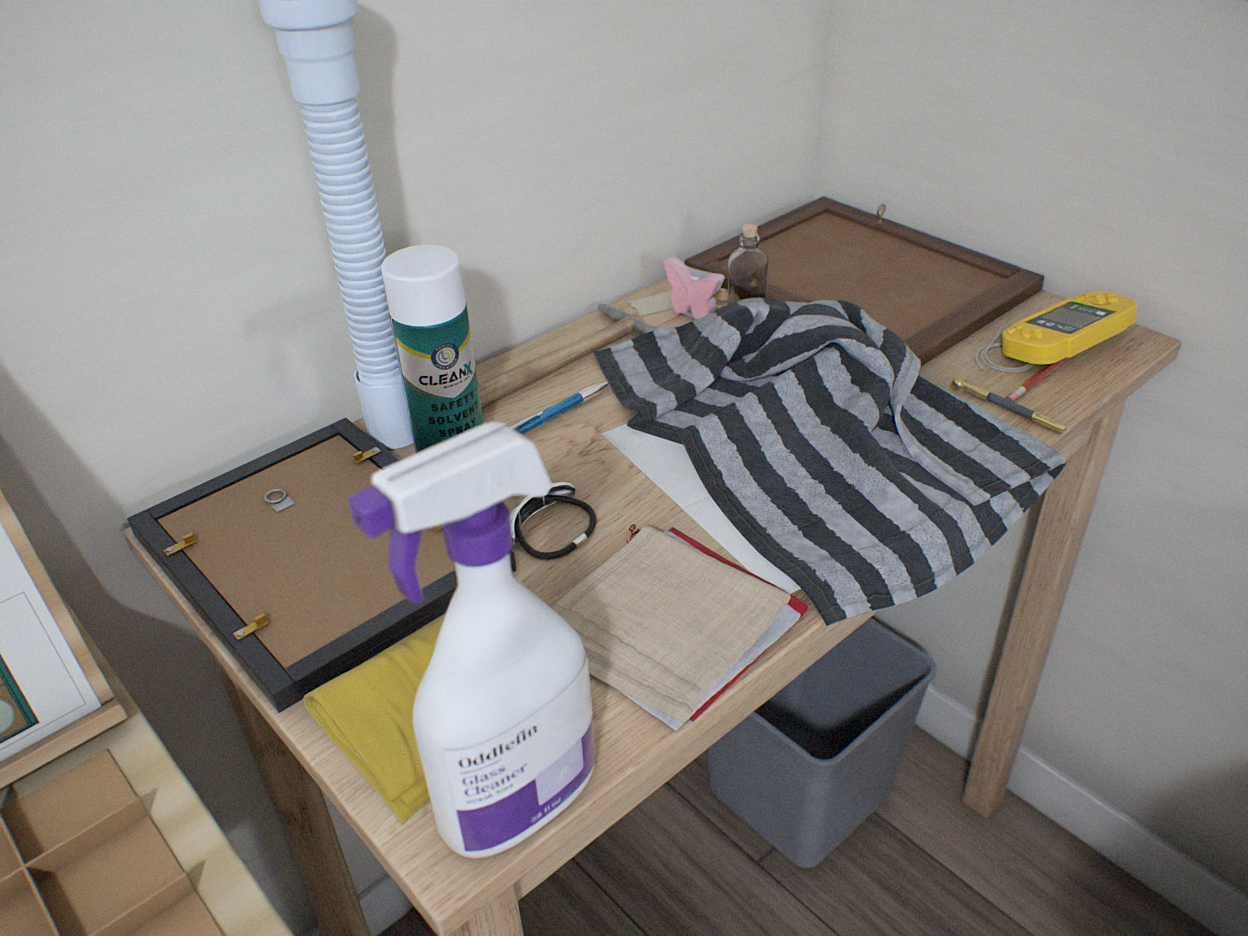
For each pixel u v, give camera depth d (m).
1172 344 1.033
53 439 0.810
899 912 1.378
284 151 0.833
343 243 0.822
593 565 0.811
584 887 1.421
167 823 0.665
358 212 0.809
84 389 0.809
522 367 1.008
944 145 1.157
